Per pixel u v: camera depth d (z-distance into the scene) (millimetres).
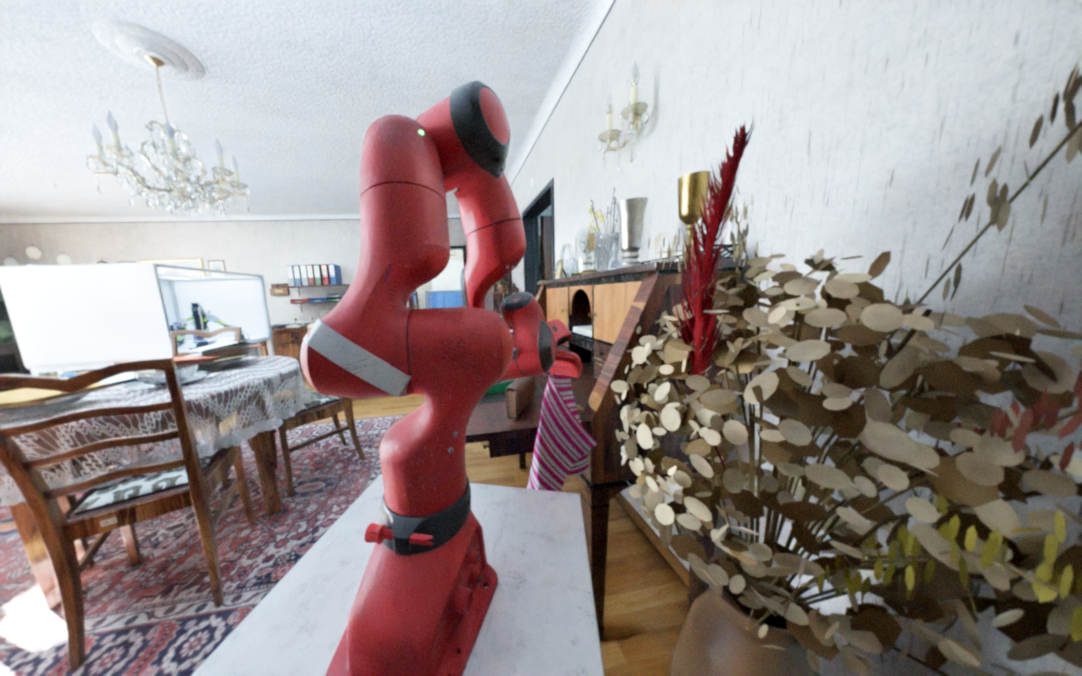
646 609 1043
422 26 1474
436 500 344
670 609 1039
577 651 317
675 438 869
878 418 299
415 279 353
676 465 465
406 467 332
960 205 478
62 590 937
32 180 2927
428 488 338
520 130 2462
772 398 344
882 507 446
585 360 1482
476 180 452
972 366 282
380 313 317
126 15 1346
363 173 339
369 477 1891
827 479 314
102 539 1121
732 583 401
